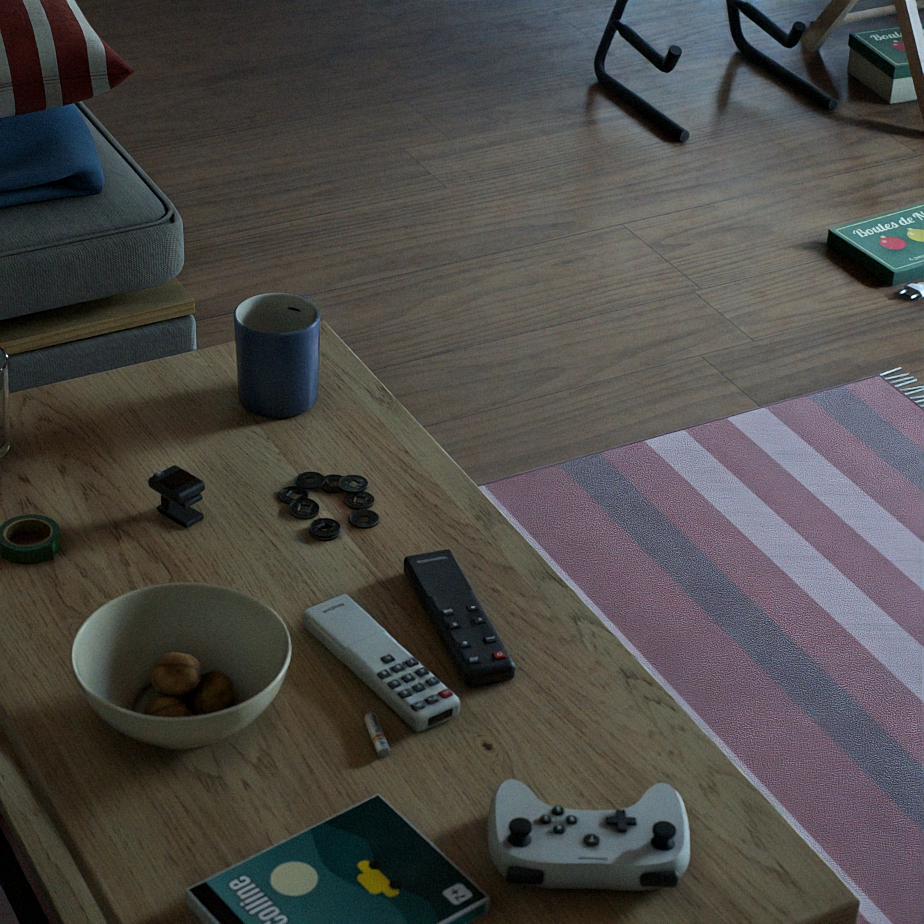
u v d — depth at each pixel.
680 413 2.922
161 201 2.503
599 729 1.735
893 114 3.730
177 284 2.554
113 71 2.379
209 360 2.180
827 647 2.507
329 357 2.192
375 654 1.774
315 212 3.367
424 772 1.687
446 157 3.539
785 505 2.740
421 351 3.034
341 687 1.768
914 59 3.651
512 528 1.958
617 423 2.897
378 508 1.977
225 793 1.660
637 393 2.960
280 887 1.561
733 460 2.821
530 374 2.992
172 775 1.675
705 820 1.653
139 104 3.668
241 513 1.964
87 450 2.040
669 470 2.797
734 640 2.512
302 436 2.071
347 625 1.804
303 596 1.866
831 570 2.630
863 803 2.291
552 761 1.702
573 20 4.027
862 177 3.527
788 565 2.636
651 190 3.465
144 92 3.708
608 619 2.537
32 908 1.966
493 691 1.770
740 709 2.411
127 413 2.095
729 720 2.395
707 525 2.699
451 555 1.890
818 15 4.083
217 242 3.276
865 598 2.586
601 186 3.471
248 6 4.033
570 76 3.819
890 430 2.893
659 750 1.717
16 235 2.399
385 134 3.603
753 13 3.818
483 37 3.949
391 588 1.879
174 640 1.765
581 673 1.792
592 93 3.763
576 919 1.563
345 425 2.090
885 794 2.304
